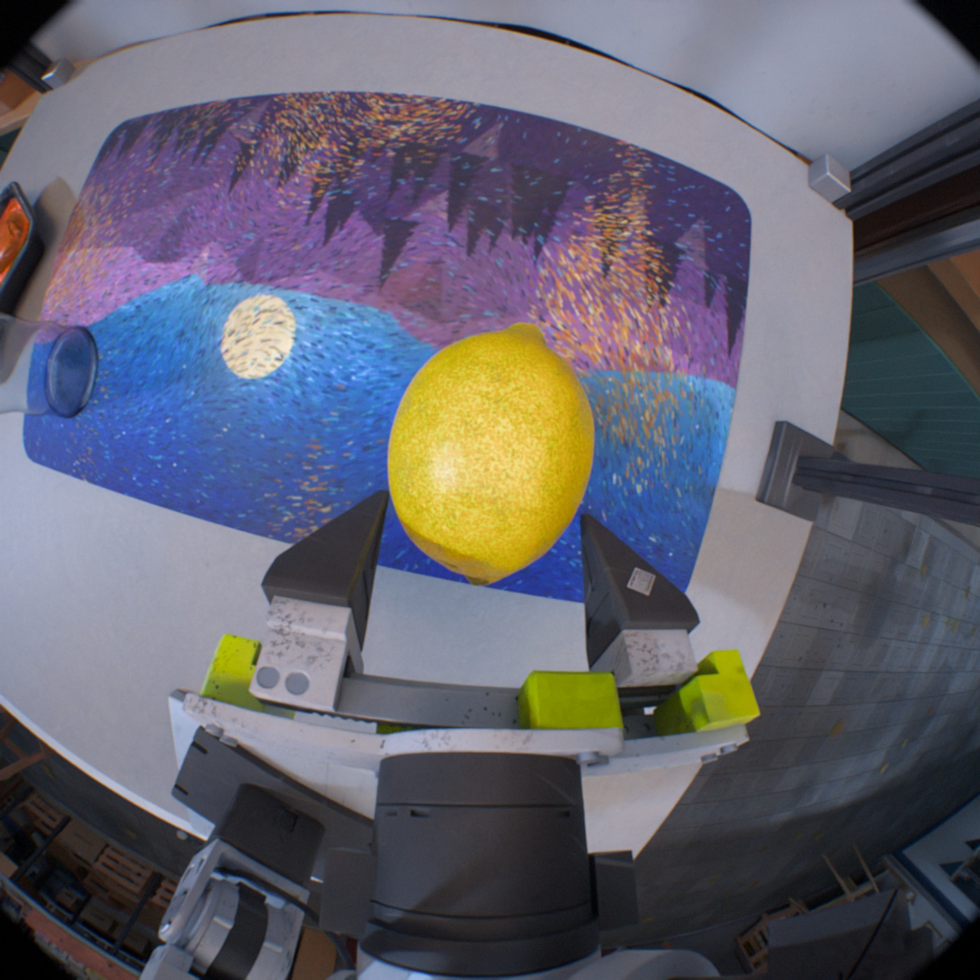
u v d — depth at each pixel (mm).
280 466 222
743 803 1479
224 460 219
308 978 1097
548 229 215
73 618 225
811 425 247
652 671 101
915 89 87
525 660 252
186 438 215
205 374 211
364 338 216
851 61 102
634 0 137
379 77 191
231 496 222
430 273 214
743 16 116
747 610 262
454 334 220
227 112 181
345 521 130
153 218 189
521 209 212
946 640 1521
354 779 244
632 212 216
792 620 1323
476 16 181
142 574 226
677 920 1672
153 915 1233
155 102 170
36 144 150
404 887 55
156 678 237
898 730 1585
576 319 223
